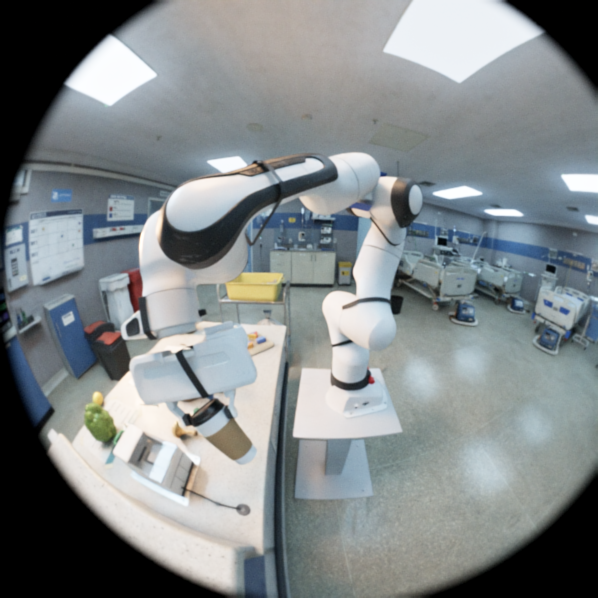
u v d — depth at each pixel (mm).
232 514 169
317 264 4453
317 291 4345
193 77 573
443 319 3016
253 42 430
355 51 577
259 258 4826
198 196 137
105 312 1387
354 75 833
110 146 779
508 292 3381
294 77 861
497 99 572
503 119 752
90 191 892
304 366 1857
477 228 5320
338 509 520
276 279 1846
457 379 1551
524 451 484
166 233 129
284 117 1473
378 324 410
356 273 489
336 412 543
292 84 948
